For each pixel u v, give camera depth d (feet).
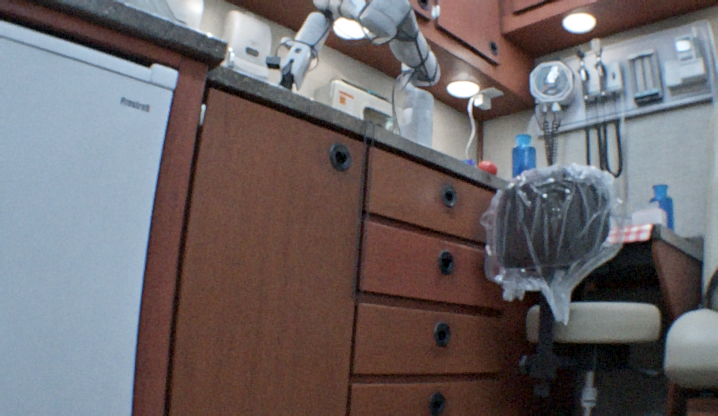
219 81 3.424
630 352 5.813
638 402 5.572
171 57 3.001
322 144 3.970
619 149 6.253
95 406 2.335
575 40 7.077
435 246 4.648
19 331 2.149
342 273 3.949
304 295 3.707
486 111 7.909
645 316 4.046
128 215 2.592
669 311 4.475
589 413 4.365
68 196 2.393
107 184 2.535
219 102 3.446
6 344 2.097
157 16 2.852
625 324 3.988
